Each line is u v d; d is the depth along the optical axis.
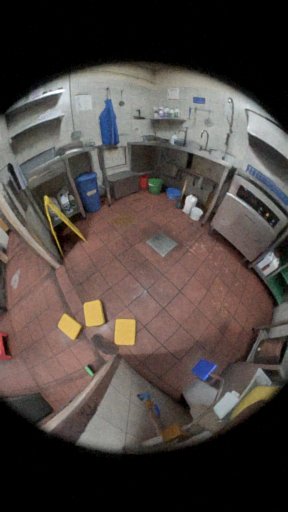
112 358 0.536
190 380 0.431
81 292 0.837
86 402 0.094
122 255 1.026
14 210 0.367
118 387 0.246
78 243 1.113
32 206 0.752
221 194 1.181
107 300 0.810
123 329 0.654
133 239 1.126
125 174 1.393
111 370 0.341
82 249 1.069
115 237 1.143
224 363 0.450
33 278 0.880
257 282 0.810
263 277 0.716
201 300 0.788
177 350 0.595
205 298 0.794
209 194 1.303
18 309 0.673
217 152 0.761
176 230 1.199
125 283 0.885
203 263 0.972
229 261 0.978
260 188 0.584
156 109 0.655
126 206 1.451
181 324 0.701
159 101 0.506
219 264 0.962
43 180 0.619
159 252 1.042
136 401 0.200
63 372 0.445
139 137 1.146
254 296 0.731
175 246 1.079
